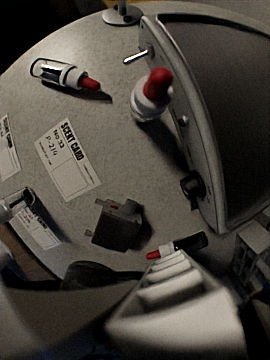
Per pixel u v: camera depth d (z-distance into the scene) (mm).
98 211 158
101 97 115
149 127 130
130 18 71
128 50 97
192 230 181
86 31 78
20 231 163
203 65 61
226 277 242
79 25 72
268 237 145
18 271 395
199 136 85
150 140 135
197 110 76
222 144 81
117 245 142
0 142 112
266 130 78
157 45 61
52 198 148
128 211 142
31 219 155
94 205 155
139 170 145
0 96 88
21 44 452
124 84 112
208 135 82
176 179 152
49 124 118
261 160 88
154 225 171
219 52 55
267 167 91
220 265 231
